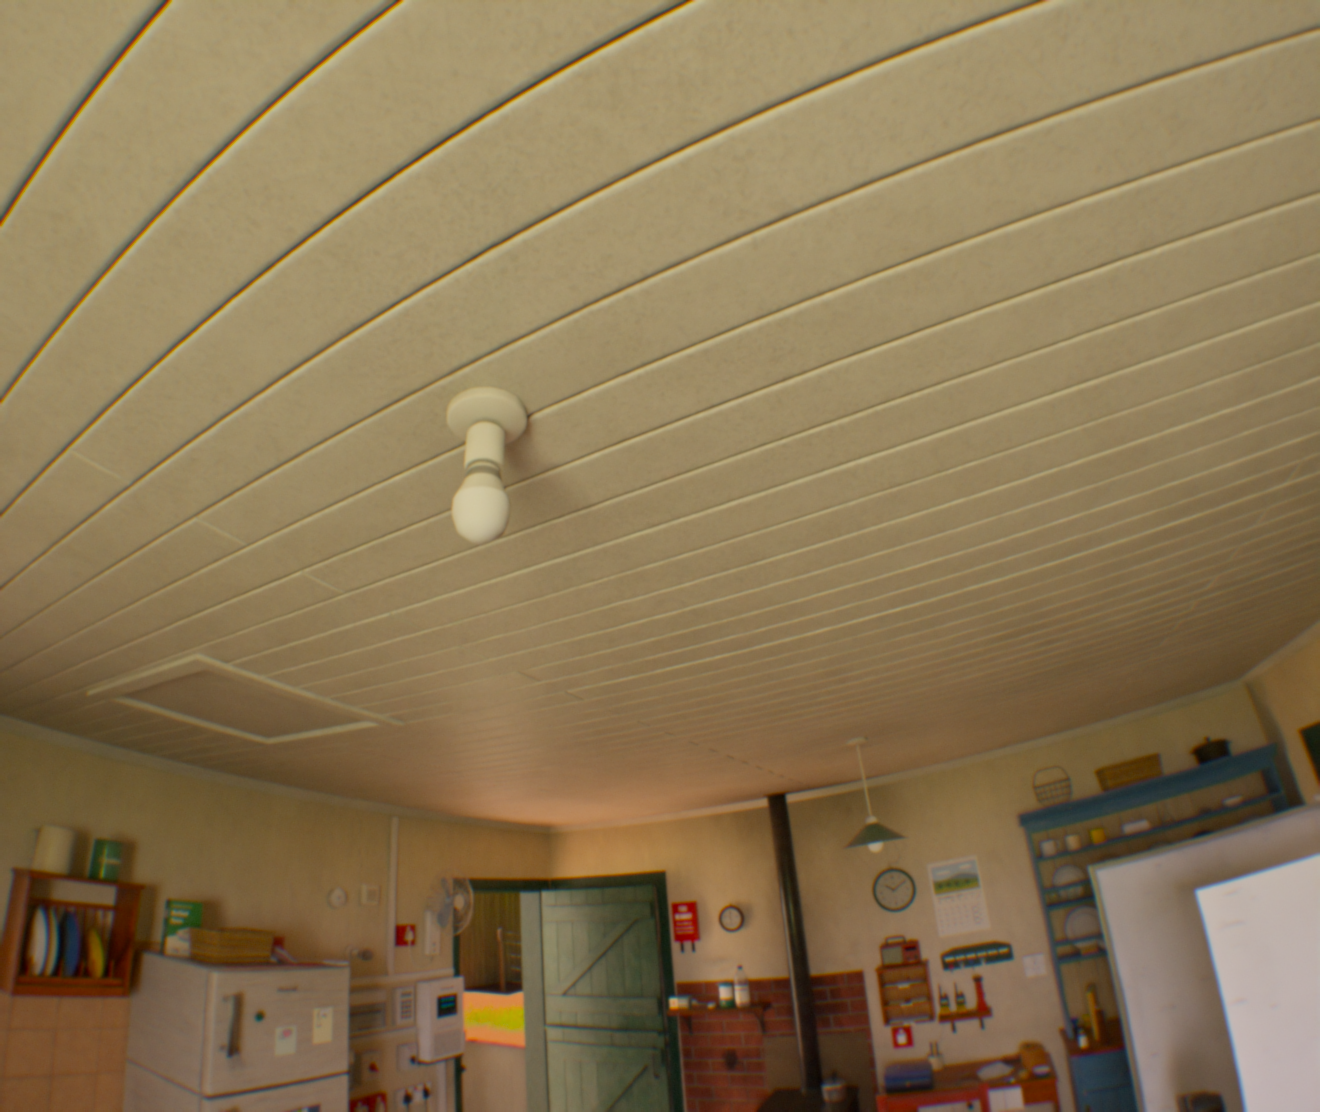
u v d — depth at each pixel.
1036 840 3.181
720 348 0.661
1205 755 2.767
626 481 0.856
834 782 3.725
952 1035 2.916
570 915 4.169
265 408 0.685
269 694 1.602
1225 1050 1.265
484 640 1.305
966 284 0.594
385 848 3.348
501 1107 3.836
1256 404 0.773
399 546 0.963
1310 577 1.525
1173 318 0.629
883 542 1.054
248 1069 1.685
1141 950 1.524
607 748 2.270
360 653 1.339
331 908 2.894
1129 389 0.739
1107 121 0.437
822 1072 3.110
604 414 0.739
